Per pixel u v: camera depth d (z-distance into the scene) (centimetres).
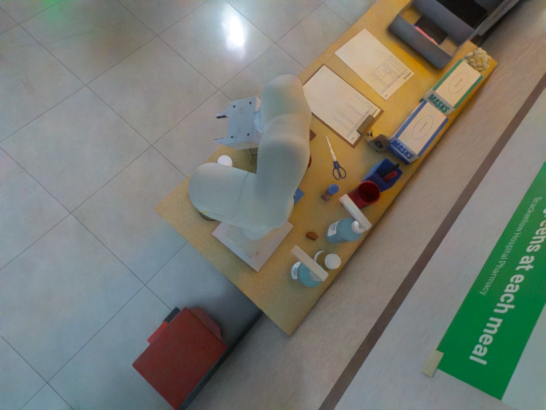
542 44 93.3
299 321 83.5
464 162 72.1
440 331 37.0
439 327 37.7
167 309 145.9
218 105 180.5
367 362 44.7
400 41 117.8
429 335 38.1
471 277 39.7
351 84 108.5
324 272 65.1
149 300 145.8
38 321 136.9
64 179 155.4
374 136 103.9
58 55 173.8
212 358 111.1
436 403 30.3
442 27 121.9
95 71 174.5
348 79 108.9
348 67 110.5
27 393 129.5
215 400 98.6
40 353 133.8
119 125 167.8
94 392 132.7
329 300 78.9
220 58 189.8
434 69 116.4
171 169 165.3
